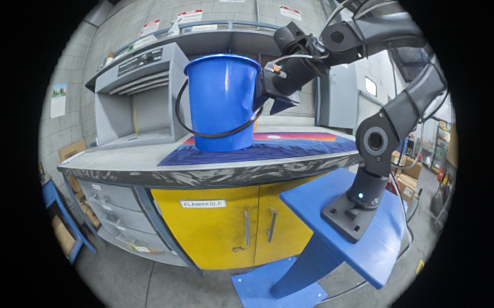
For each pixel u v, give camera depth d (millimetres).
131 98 648
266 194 344
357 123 1098
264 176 281
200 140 351
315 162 299
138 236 327
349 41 87
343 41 95
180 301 270
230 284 489
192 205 311
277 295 344
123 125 595
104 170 191
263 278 532
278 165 279
